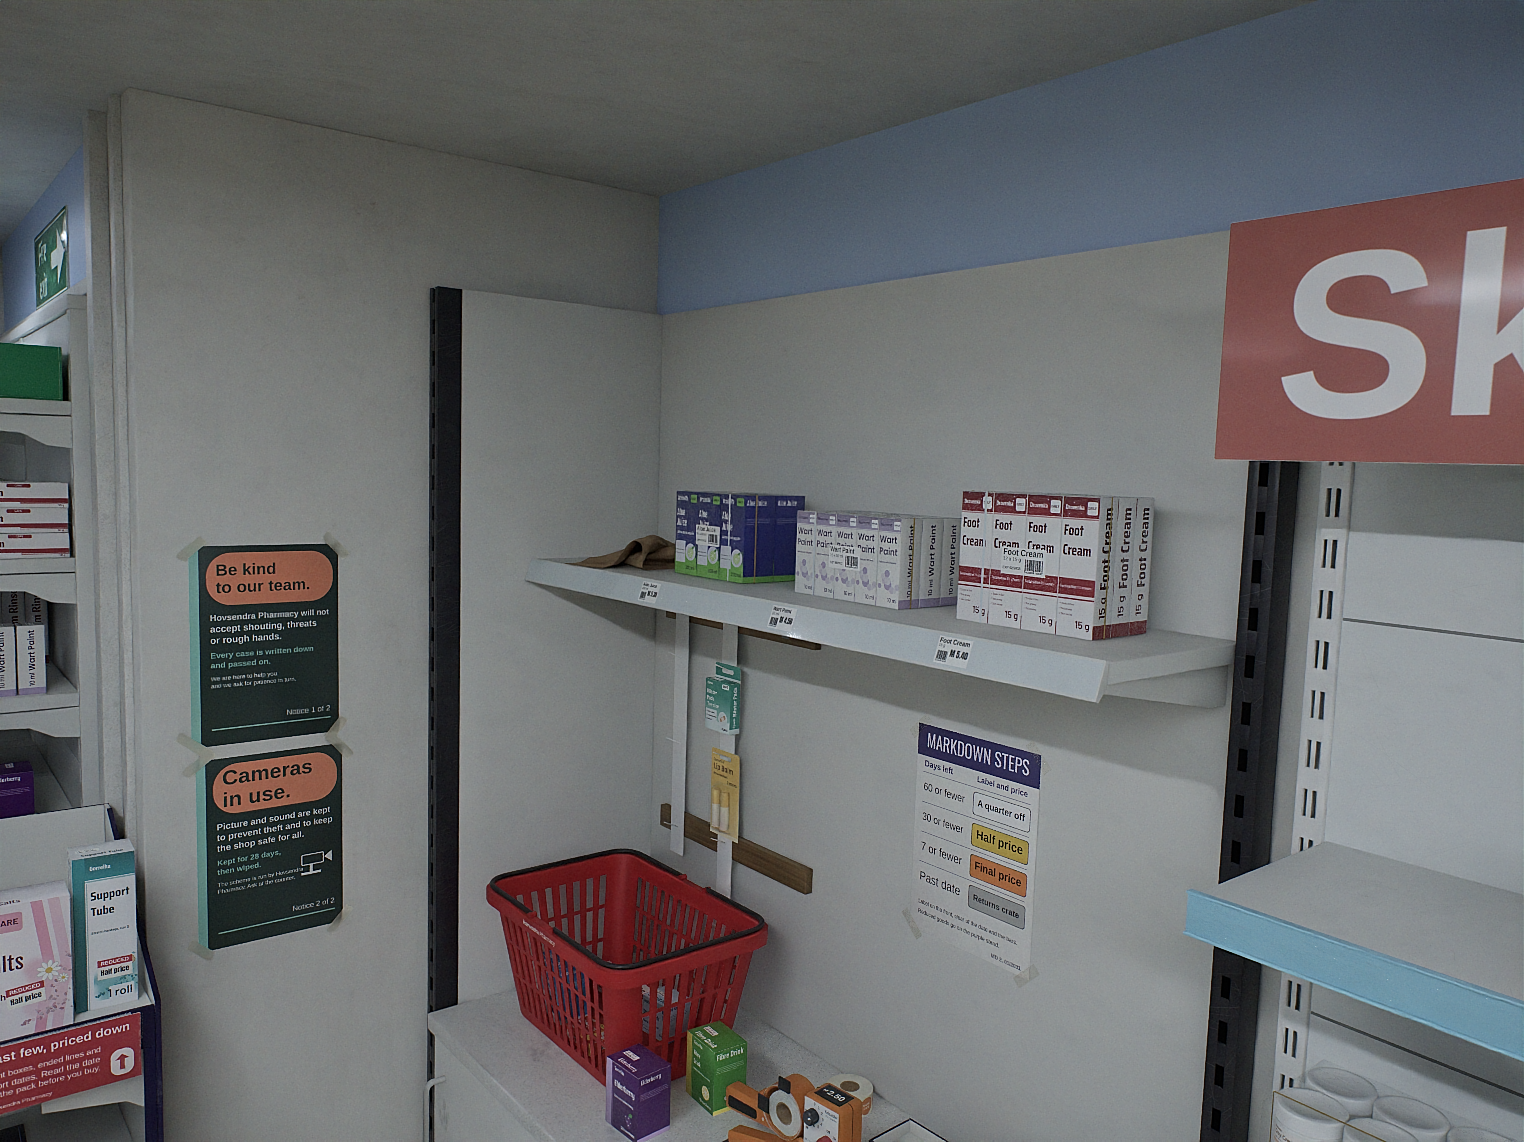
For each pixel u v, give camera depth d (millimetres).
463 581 1854
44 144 1838
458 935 1909
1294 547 1176
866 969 1685
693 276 1993
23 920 1379
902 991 1628
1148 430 1286
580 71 1413
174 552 1616
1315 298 896
